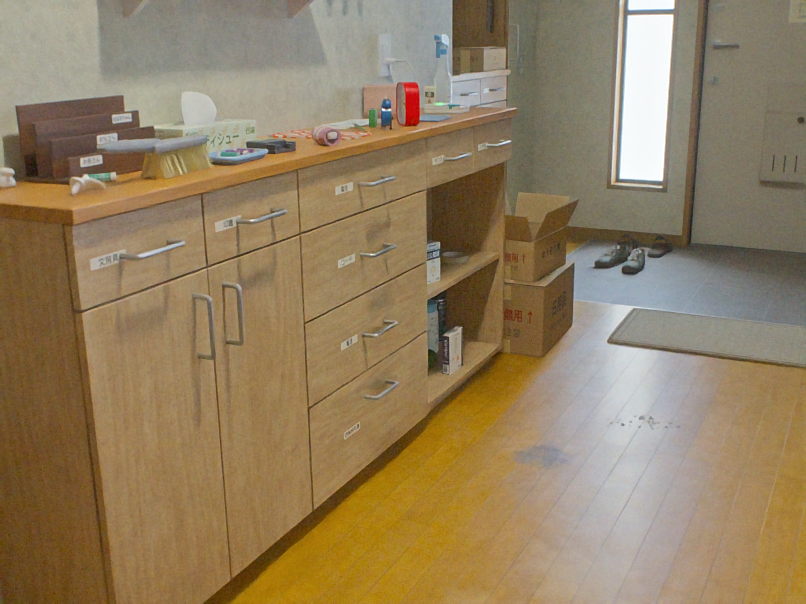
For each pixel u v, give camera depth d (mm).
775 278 4107
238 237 1711
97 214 1374
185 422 1636
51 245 1377
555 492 2248
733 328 3411
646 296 3862
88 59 1709
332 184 1986
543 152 4924
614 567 1934
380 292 2242
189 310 1610
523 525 2102
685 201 4638
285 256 1857
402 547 2020
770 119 4371
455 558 1975
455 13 4477
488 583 1884
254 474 1848
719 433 2560
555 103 4825
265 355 1834
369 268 2178
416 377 2485
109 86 1762
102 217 1385
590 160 4818
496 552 1995
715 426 2605
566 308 3386
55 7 1628
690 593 1842
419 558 1977
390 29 2718
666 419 2655
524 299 3133
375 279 2211
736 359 3122
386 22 2692
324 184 1957
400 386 2403
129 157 1653
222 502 1762
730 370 3024
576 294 3905
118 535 1515
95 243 1396
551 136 4881
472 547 2016
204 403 1678
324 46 2413
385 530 2089
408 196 2320
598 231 4890
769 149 4407
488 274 3061
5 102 1558
